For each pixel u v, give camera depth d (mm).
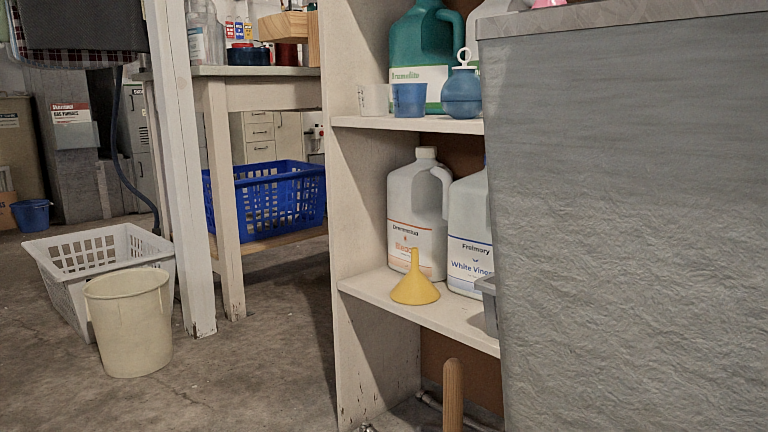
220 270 1844
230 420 1296
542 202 351
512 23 336
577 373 362
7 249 2811
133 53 1866
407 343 1334
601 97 305
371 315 1226
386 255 1228
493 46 351
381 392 1296
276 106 1842
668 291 302
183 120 1581
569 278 349
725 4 248
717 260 278
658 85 280
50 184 3492
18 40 1618
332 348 1651
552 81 325
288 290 2144
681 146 279
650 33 277
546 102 332
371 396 1273
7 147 3277
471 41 924
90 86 3931
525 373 397
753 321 272
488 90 363
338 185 1093
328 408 1338
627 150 301
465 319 931
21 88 3636
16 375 1523
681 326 301
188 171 1617
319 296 2074
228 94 1712
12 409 1356
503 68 349
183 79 1560
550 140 336
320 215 2223
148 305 1473
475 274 999
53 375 1521
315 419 1294
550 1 707
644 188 299
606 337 339
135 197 3580
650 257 305
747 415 285
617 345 334
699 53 262
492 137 370
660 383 319
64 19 1511
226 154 1732
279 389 1429
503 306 399
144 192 3562
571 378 367
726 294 279
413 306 992
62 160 3240
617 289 325
